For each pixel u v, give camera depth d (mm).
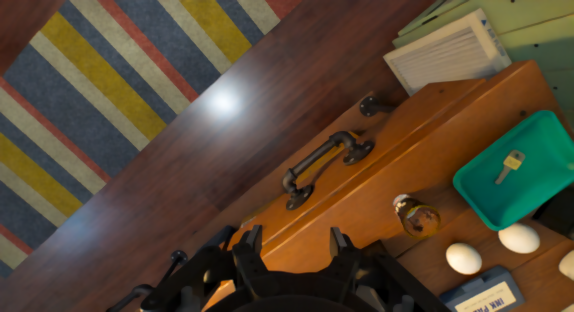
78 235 1297
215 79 1089
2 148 1171
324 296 98
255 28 1035
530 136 324
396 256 382
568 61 496
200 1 1008
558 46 492
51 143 1165
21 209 1254
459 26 638
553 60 521
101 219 1273
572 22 441
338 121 932
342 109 1125
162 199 1243
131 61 1069
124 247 1316
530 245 324
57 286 1381
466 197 328
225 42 1049
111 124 1141
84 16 1023
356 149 421
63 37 1044
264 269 121
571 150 311
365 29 1038
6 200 1241
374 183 346
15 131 1150
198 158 1187
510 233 338
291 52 1062
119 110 1124
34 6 1016
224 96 1111
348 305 105
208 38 1045
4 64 1075
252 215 986
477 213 334
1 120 1136
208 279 146
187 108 1125
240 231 546
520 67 308
